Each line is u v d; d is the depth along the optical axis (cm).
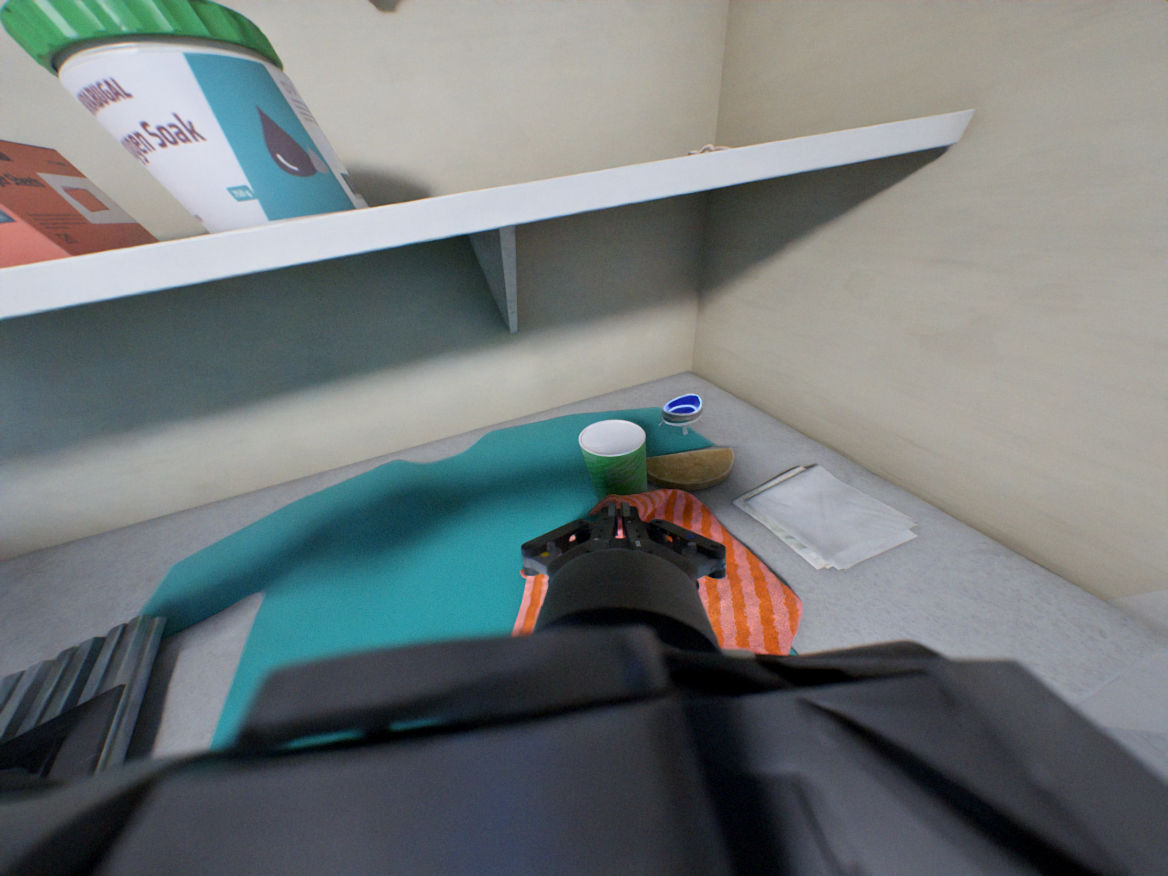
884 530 36.1
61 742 28.3
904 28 24.5
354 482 57.0
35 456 44.4
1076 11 18.7
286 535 49.0
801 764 5.3
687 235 50.6
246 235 15.9
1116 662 25.6
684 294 58.4
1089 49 18.9
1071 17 19.0
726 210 45.9
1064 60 19.7
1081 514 28.3
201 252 15.8
